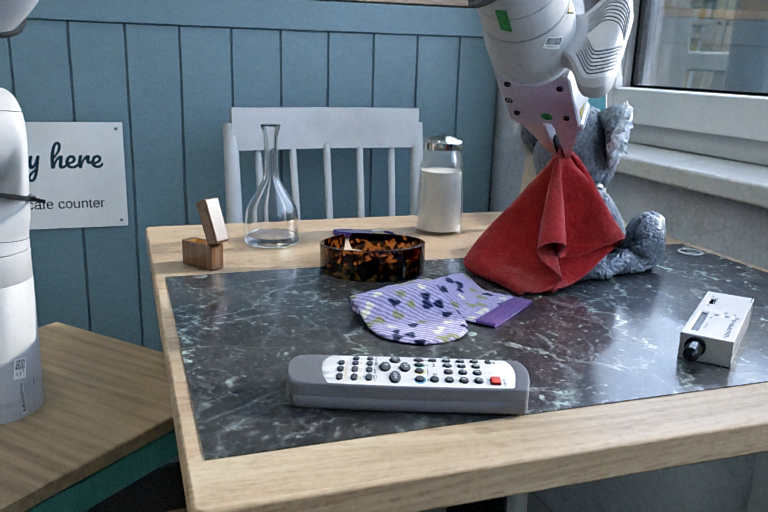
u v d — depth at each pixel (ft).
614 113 2.647
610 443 1.584
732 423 1.689
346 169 5.258
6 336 2.467
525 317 2.330
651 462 1.623
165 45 4.684
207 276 2.664
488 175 5.627
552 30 1.909
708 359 2.009
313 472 1.440
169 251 2.994
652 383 1.877
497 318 2.276
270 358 1.963
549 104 2.227
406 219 3.706
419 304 2.292
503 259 2.670
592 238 2.600
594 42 1.964
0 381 2.484
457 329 2.174
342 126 4.762
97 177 4.733
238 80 4.876
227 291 2.503
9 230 2.409
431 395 1.666
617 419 1.690
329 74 5.056
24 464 2.280
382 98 5.216
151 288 5.024
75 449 2.370
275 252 3.023
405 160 5.384
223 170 4.986
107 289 4.934
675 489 3.915
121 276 4.942
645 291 2.631
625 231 2.822
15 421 2.538
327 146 4.745
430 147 3.318
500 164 5.509
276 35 4.884
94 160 4.703
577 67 1.953
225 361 1.937
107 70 4.613
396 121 4.850
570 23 1.951
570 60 1.975
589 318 2.338
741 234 3.397
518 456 1.519
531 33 1.891
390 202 4.938
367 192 5.350
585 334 2.200
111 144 4.712
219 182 4.997
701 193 3.615
